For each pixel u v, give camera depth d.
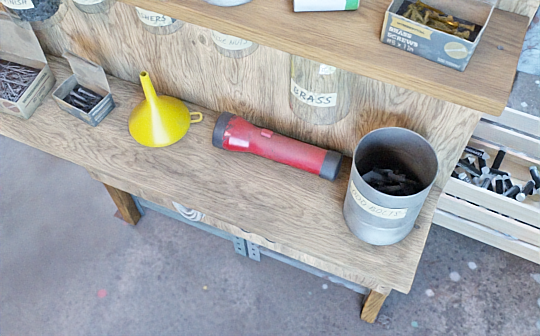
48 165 1.760
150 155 0.815
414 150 0.683
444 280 1.529
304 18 0.497
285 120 0.800
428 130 0.684
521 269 1.542
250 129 0.779
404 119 0.686
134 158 0.813
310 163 0.761
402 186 0.678
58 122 0.852
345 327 1.464
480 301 1.495
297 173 0.793
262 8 0.506
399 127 0.663
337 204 0.765
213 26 0.512
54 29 0.859
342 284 1.447
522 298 1.498
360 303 1.498
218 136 0.777
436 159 0.638
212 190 0.780
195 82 0.816
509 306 1.486
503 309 1.482
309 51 0.485
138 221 1.645
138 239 1.613
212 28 0.515
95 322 1.483
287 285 1.529
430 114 0.658
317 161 0.758
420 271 1.544
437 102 0.636
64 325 1.481
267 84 0.745
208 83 0.804
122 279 1.548
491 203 1.417
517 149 1.644
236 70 0.748
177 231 1.625
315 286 1.526
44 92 0.874
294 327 1.466
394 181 0.700
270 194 0.775
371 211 0.658
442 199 1.503
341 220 0.751
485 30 0.485
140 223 1.641
